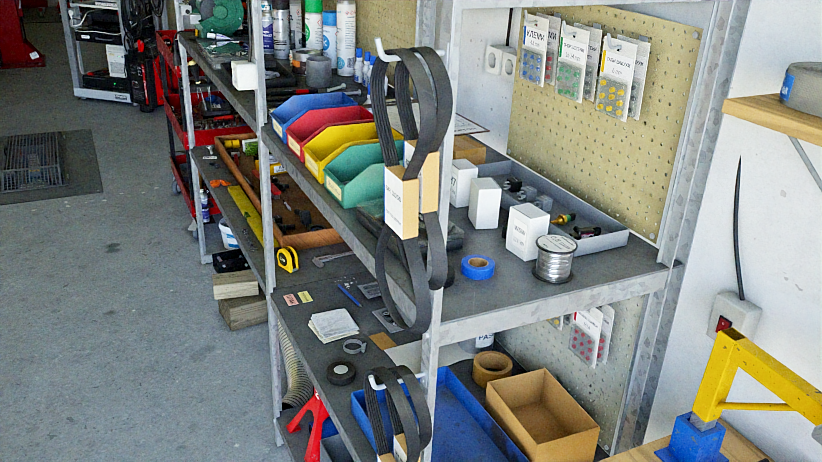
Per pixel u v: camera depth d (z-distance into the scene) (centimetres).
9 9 677.5
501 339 189.9
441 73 83.8
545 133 157.1
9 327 294.9
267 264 207.1
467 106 203.1
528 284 117.6
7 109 566.7
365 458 151.7
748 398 127.3
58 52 756.5
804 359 115.5
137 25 567.5
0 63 688.8
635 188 133.7
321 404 216.3
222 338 294.0
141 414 250.2
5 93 607.6
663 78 123.0
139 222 390.1
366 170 140.7
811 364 114.5
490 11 184.4
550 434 160.2
